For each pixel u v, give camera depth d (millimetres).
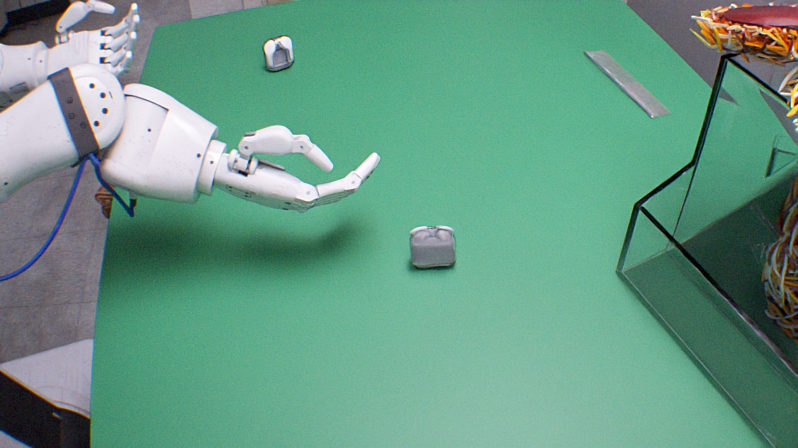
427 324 598
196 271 624
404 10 1099
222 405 503
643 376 557
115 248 635
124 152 508
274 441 482
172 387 509
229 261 640
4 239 1599
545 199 742
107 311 565
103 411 472
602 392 543
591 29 1073
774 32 459
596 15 1116
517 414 524
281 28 1041
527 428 513
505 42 1022
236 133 812
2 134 414
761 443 493
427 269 652
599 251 681
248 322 581
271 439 483
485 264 661
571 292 636
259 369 540
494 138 827
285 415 505
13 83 599
